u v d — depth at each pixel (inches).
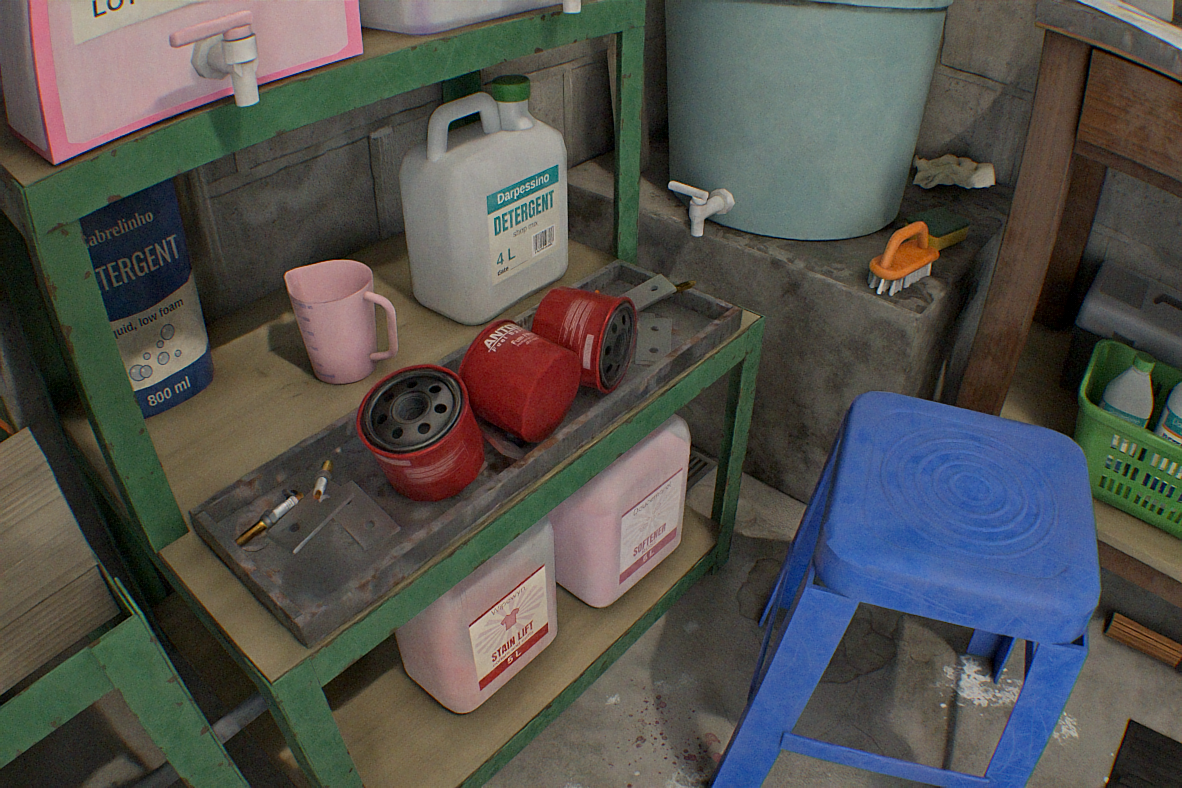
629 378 35.50
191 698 18.79
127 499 26.21
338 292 36.05
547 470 30.98
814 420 50.03
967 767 38.23
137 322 31.51
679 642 45.51
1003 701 41.25
